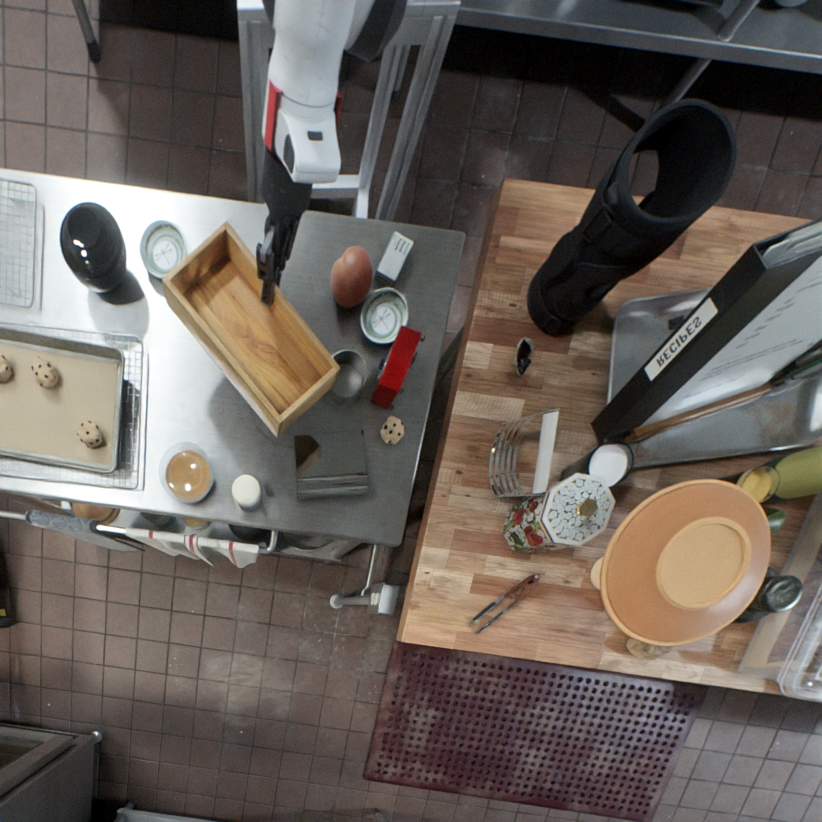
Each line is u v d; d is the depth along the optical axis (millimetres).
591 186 1429
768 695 1819
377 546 1529
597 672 1815
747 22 1139
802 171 1399
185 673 1891
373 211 1467
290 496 870
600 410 804
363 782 1988
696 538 670
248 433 845
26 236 780
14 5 1371
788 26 1138
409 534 1716
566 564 873
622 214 555
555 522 729
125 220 768
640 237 562
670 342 615
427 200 1454
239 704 1917
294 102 467
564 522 725
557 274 664
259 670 1875
